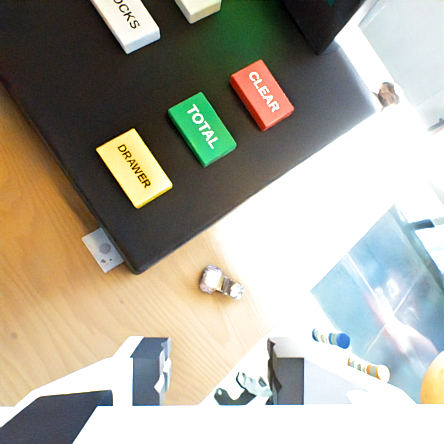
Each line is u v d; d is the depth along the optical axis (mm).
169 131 162
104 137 155
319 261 251
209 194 162
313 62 186
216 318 200
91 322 169
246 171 168
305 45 186
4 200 167
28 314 158
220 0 169
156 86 163
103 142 154
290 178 262
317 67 186
